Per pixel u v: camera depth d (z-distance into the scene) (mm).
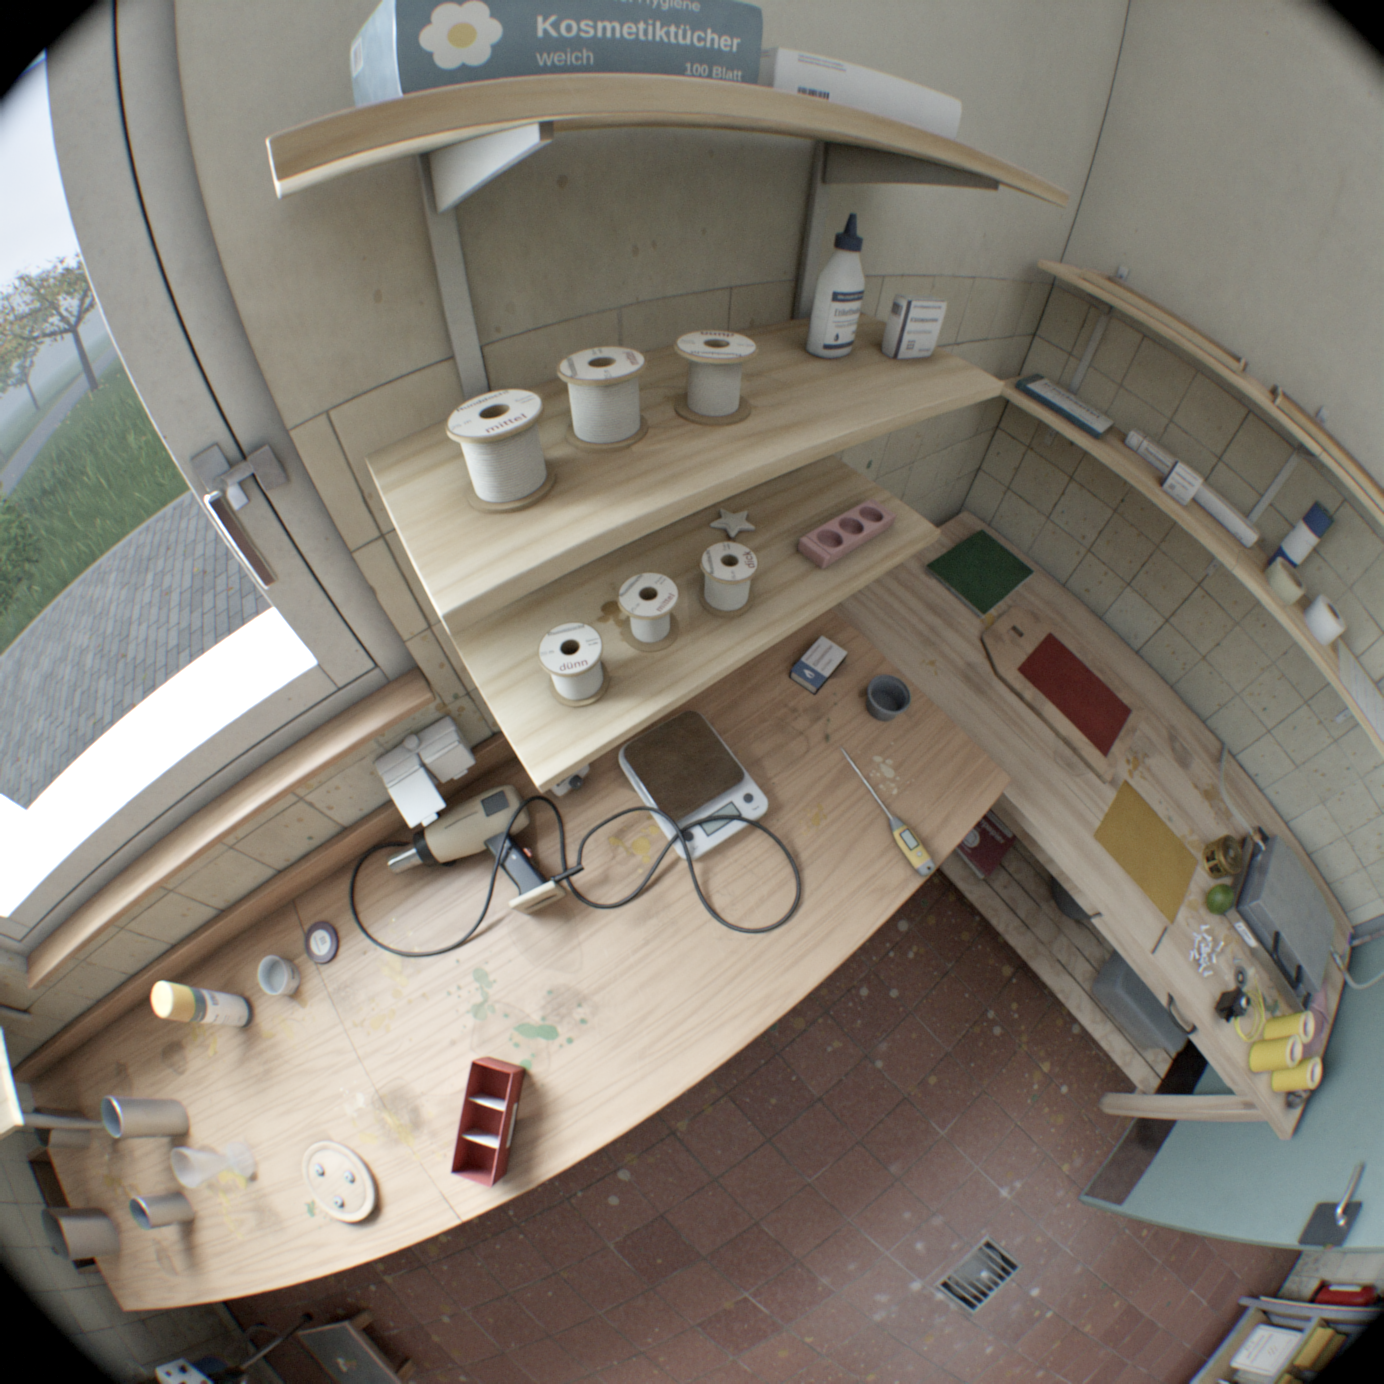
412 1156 505
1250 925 749
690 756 867
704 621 629
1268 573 717
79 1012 400
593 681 546
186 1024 524
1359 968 634
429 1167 500
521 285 382
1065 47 334
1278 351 549
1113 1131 1103
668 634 611
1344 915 770
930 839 836
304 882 693
